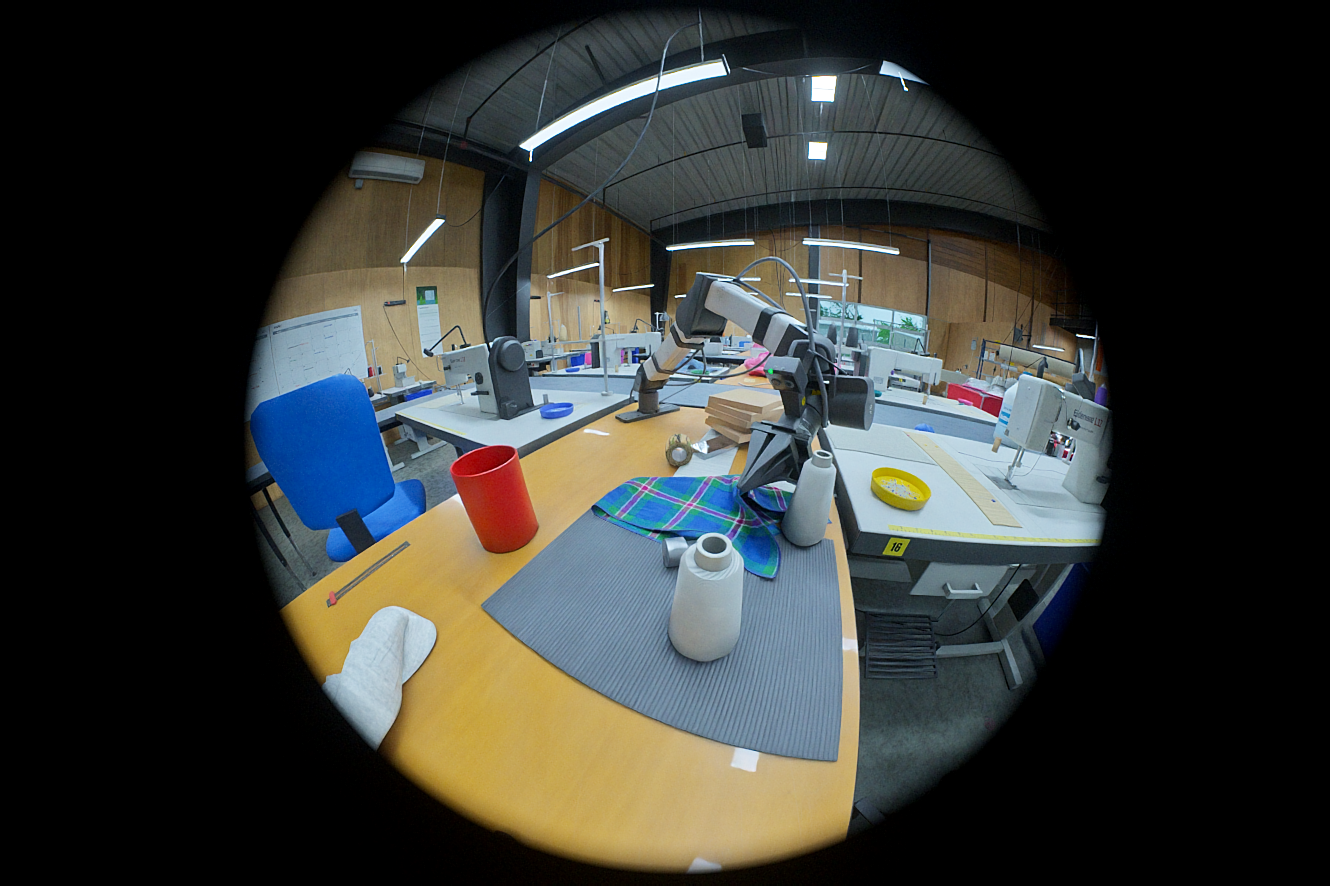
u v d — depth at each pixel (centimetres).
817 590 21.9
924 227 451.2
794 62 97.9
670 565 24.7
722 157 392.4
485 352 67.0
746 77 135.7
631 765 9.0
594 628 18.9
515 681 13.3
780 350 35.0
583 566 25.5
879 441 53.2
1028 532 18.1
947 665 46.2
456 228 250.8
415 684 9.8
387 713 5.5
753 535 29.7
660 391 109.3
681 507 35.2
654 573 25.2
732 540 28.1
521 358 71.1
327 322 128.5
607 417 76.0
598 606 21.1
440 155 159.1
